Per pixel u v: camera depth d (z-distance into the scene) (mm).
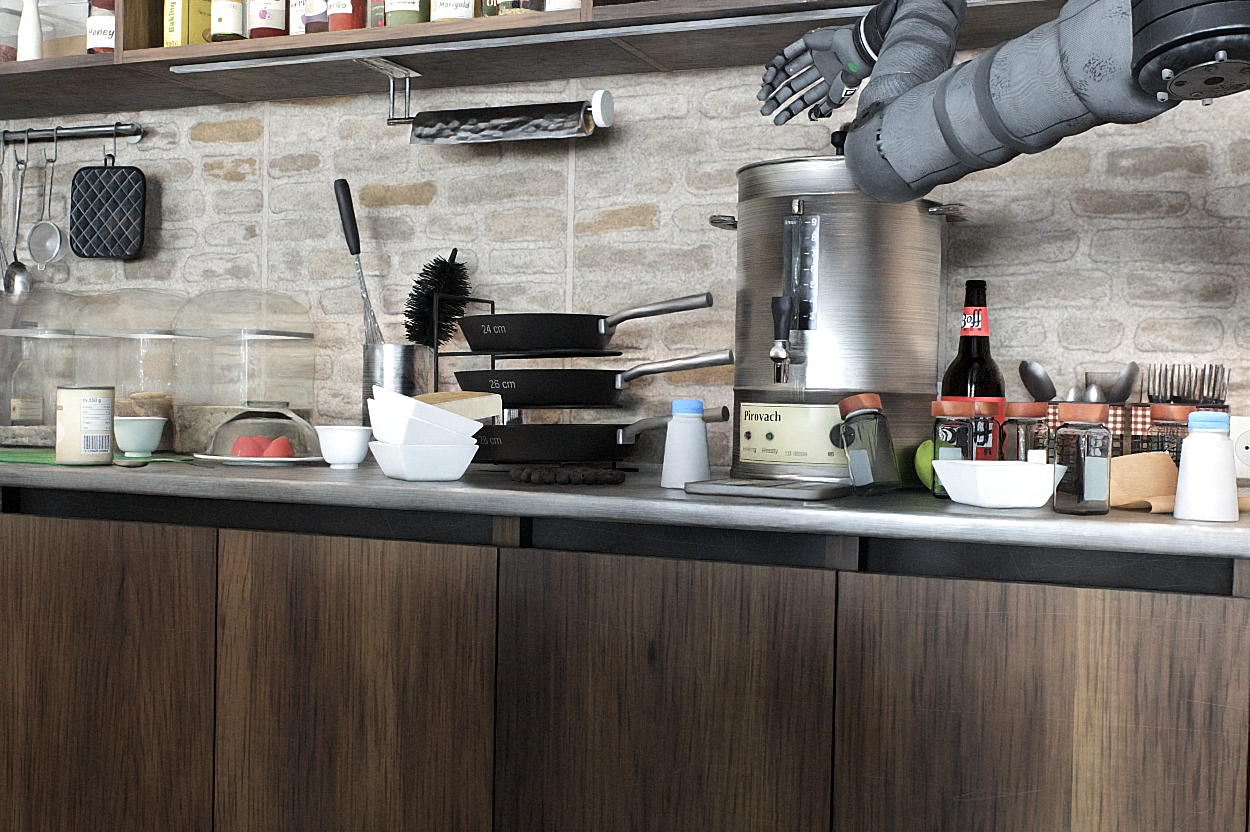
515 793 1675
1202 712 1384
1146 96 1033
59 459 1952
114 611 1905
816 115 1679
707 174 2200
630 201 2254
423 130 2195
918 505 1551
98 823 1919
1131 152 1962
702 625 1583
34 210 2723
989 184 2039
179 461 1953
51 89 2444
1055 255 1999
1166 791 1398
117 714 1904
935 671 1484
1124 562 1462
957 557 1527
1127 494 1571
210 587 1843
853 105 2111
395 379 2216
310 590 1783
